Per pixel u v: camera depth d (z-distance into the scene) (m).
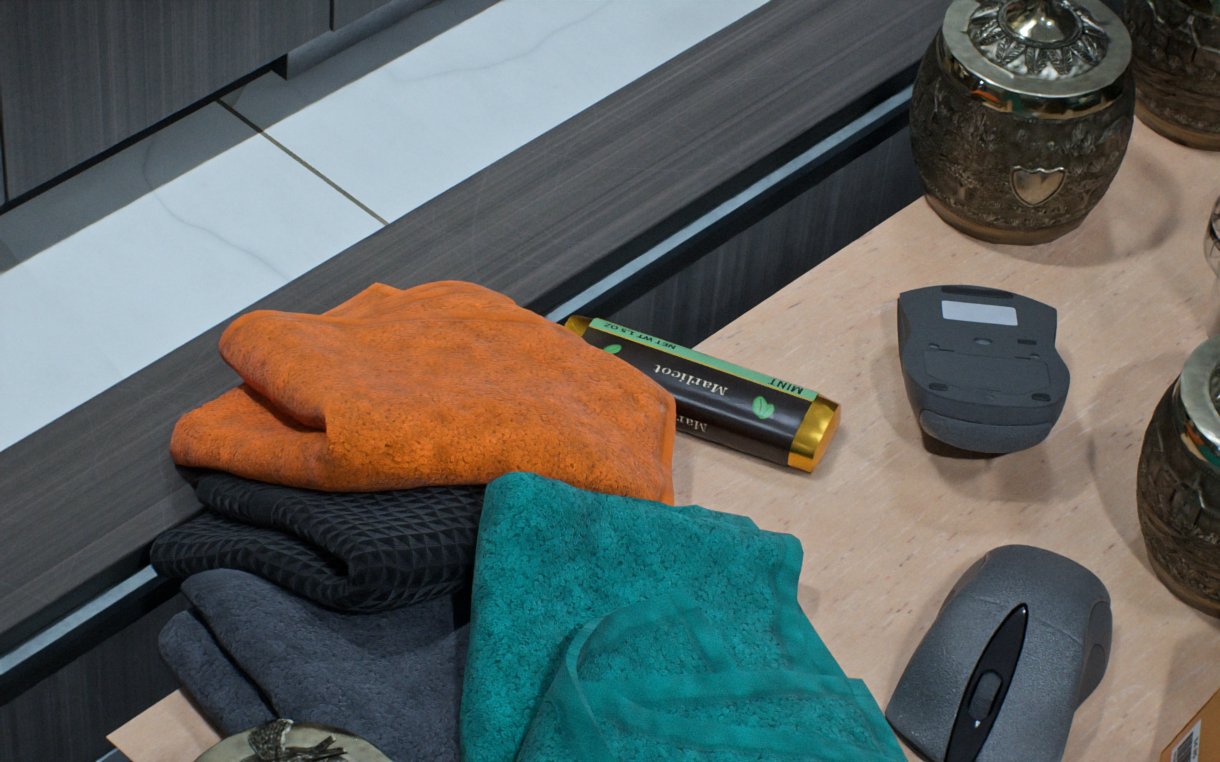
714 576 1.172
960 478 1.267
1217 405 1.182
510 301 1.314
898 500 1.256
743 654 1.159
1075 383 1.312
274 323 1.240
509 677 1.105
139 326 2.688
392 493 1.168
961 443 1.242
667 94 1.429
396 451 1.151
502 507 1.126
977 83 1.320
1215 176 1.416
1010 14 1.334
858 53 1.461
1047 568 1.195
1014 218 1.351
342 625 1.144
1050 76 1.319
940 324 1.290
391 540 1.129
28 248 2.747
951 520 1.250
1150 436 1.209
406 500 1.163
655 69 1.441
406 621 1.150
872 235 1.369
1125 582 1.233
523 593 1.118
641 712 1.105
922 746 1.156
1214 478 1.175
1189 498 1.185
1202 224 1.391
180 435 1.227
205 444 1.211
